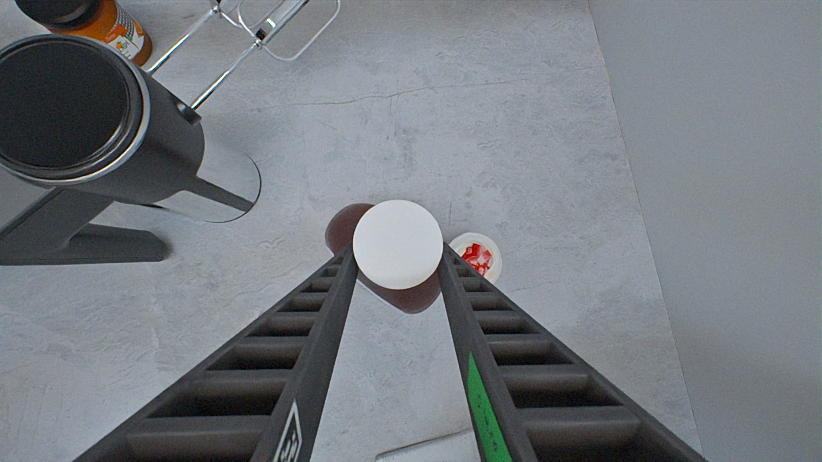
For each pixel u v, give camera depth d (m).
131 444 0.056
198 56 0.369
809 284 0.267
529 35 0.423
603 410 0.063
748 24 0.274
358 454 0.351
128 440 0.055
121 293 0.337
